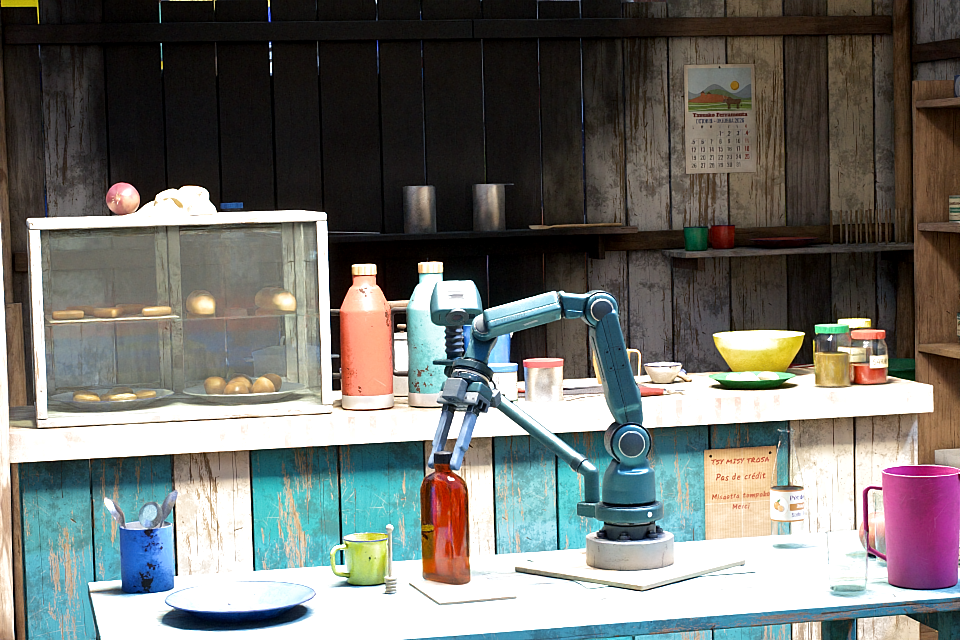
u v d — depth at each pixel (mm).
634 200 6764
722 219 6834
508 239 6652
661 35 6722
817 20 6836
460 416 4509
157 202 4570
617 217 6755
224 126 6456
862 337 4784
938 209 6246
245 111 6468
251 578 3535
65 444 4326
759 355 4970
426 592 3356
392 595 3362
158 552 3431
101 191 6386
